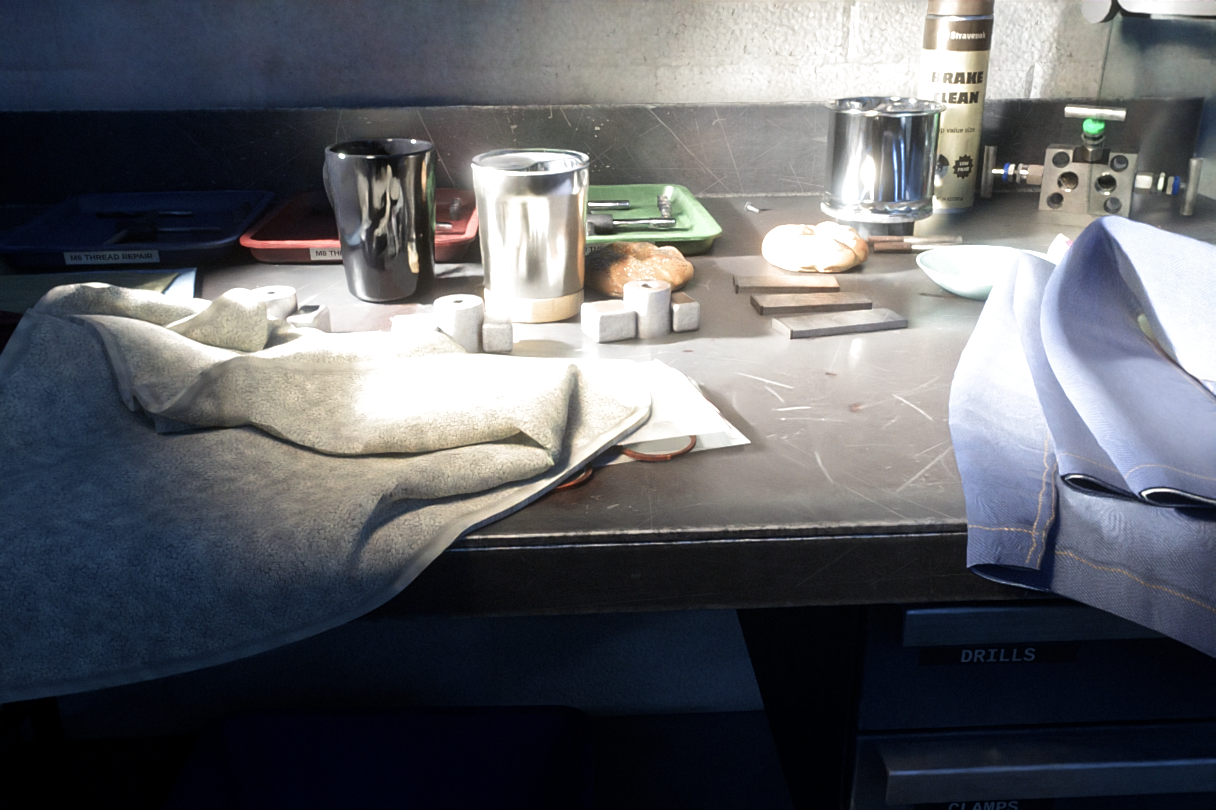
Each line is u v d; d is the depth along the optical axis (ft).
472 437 1.937
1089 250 2.582
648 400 2.156
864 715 2.070
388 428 1.980
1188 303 2.426
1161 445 1.956
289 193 4.016
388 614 1.811
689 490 1.917
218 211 3.858
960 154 3.786
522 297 2.732
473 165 2.698
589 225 3.472
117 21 3.833
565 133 3.998
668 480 1.953
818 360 2.510
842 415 2.219
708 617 4.815
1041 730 2.108
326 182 3.051
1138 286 2.595
